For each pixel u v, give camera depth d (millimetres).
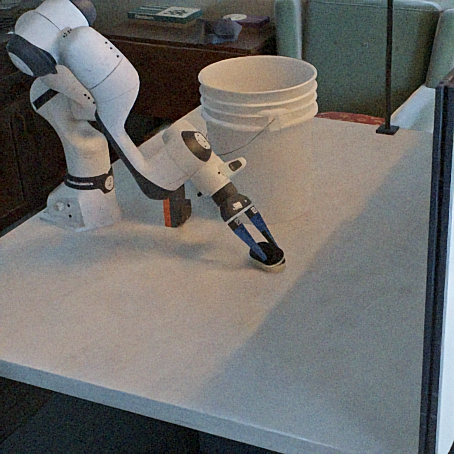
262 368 1955
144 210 2615
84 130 2456
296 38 4010
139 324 2111
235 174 2331
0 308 2185
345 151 2944
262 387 1898
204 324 2105
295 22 3996
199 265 2338
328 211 2582
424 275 2269
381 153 2924
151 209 2619
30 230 2526
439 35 3732
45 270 2335
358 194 2671
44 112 2411
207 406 1849
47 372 1965
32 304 2197
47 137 4114
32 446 2581
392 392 1874
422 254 2359
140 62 4207
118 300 2203
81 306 2184
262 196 2474
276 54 4285
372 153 2925
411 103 3665
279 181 2462
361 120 3766
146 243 2445
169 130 2255
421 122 3551
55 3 2067
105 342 2052
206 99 2418
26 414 3074
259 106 2337
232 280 2270
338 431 1774
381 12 3880
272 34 4167
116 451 2555
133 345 2040
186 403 1859
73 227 2512
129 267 2338
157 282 2271
